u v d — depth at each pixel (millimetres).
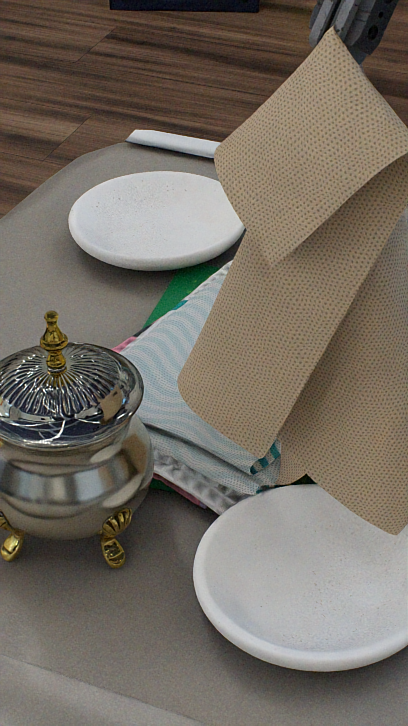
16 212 1043
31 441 679
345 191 582
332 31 585
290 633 691
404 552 724
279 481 759
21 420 684
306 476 786
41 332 908
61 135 2449
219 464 764
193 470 765
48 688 678
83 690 676
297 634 690
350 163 580
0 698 678
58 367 695
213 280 911
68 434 680
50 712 670
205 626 704
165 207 1020
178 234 990
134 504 719
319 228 621
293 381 655
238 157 614
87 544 752
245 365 662
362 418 679
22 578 734
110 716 664
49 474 695
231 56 2691
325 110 584
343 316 657
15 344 898
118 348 866
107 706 668
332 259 624
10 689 680
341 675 677
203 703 667
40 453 686
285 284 636
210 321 670
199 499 762
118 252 969
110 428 686
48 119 2499
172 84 2600
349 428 683
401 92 2553
